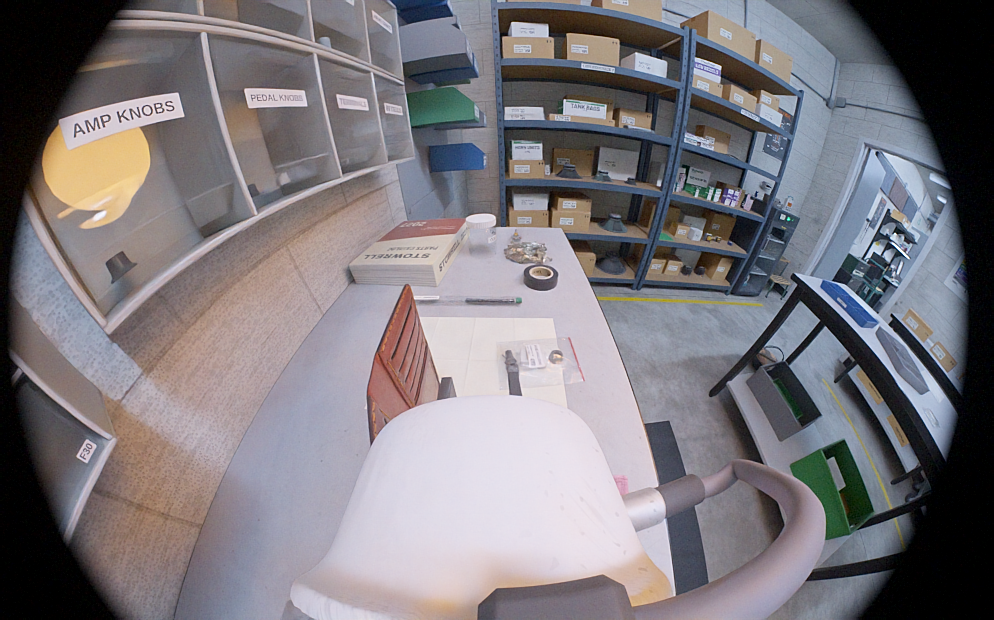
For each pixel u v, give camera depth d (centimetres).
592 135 141.9
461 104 58.6
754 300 164.8
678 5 53.5
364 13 17.3
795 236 138.2
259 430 21.2
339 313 39.1
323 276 39.3
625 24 65.6
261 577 8.8
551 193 162.9
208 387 16.7
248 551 10.2
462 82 82.2
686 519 60.0
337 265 43.3
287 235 29.5
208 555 7.9
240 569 8.5
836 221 83.1
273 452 19.3
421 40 39.0
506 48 85.0
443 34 38.0
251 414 22.5
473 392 26.2
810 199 106.9
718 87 71.9
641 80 89.4
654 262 175.5
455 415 5.5
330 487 17.5
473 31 96.2
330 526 14.5
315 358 30.9
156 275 8.3
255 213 14.3
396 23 25.8
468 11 85.1
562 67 92.8
